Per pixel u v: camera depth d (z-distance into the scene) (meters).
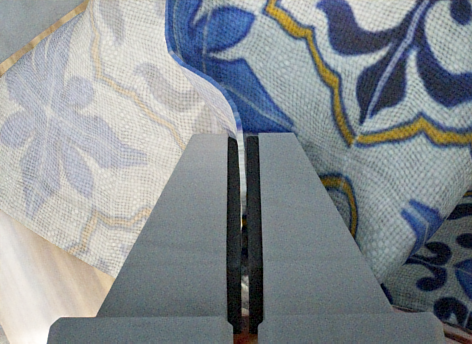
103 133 0.204
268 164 0.158
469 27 0.162
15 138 0.221
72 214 0.217
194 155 0.161
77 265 0.256
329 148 0.168
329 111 0.169
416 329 0.122
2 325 0.265
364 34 0.164
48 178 0.218
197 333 0.122
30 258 0.261
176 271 0.136
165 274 0.135
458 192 0.160
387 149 0.158
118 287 0.133
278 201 0.150
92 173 0.211
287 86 0.173
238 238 0.145
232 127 0.164
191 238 0.142
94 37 0.191
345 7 0.167
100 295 0.255
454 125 0.158
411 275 0.219
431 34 0.162
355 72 0.165
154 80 0.187
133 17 0.182
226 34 0.172
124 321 0.124
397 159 0.157
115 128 0.201
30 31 0.259
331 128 0.168
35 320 0.262
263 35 0.173
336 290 0.132
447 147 0.157
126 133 0.201
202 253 0.139
